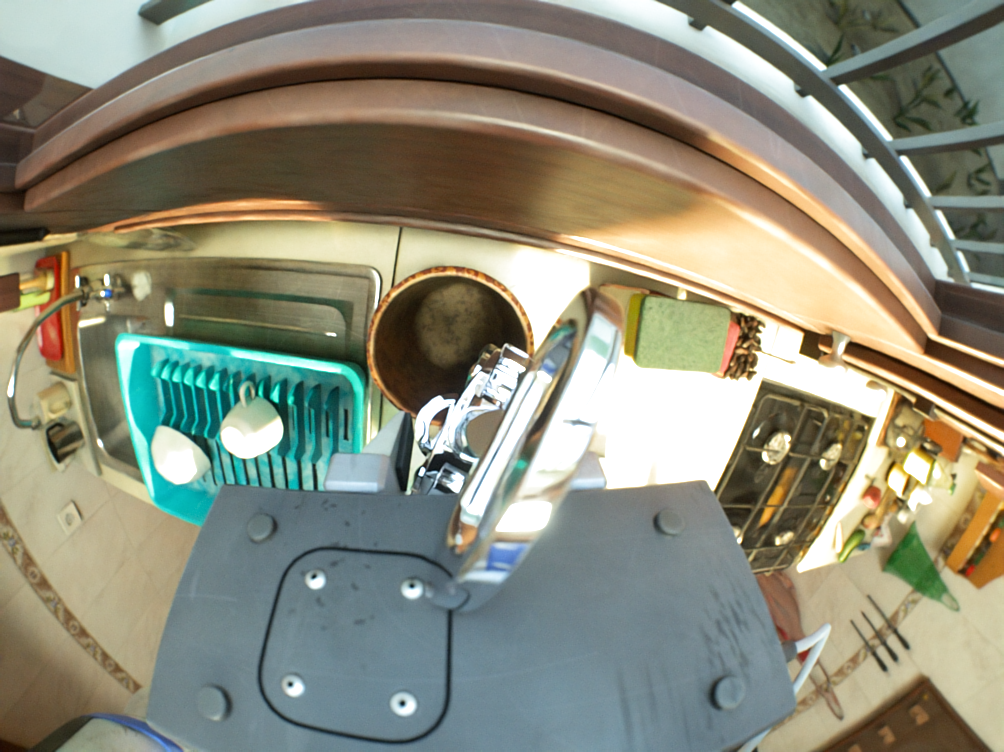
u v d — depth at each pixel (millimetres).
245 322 426
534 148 59
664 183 59
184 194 106
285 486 520
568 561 54
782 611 1071
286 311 425
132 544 769
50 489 419
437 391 363
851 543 634
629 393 470
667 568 52
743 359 358
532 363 61
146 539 852
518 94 50
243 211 173
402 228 389
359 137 62
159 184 79
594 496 65
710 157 53
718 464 521
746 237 72
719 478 563
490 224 172
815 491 598
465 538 52
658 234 106
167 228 360
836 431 534
